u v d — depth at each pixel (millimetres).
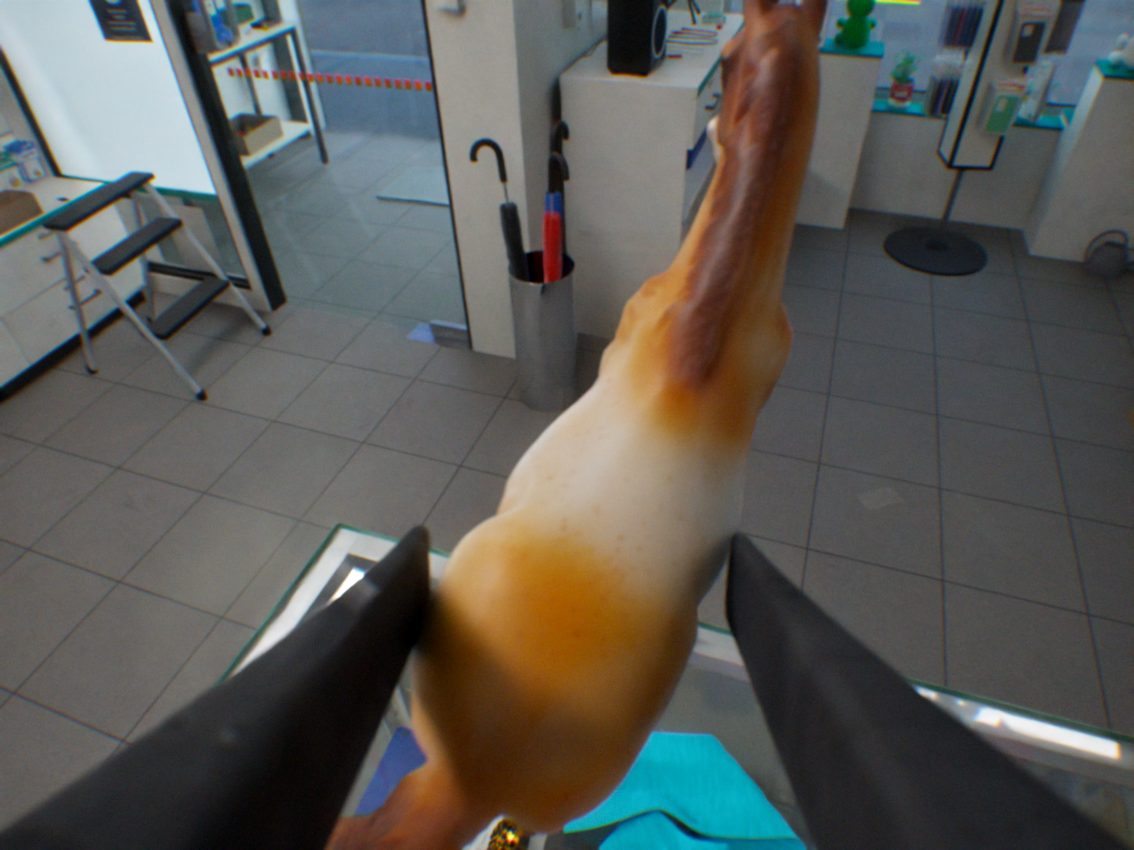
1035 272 2956
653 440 143
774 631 114
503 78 1951
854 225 3298
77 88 2507
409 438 2295
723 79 171
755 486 2101
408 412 2391
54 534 2031
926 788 71
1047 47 2511
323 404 2434
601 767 127
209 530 2029
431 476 2167
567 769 125
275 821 75
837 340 2629
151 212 3479
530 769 125
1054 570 1848
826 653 98
